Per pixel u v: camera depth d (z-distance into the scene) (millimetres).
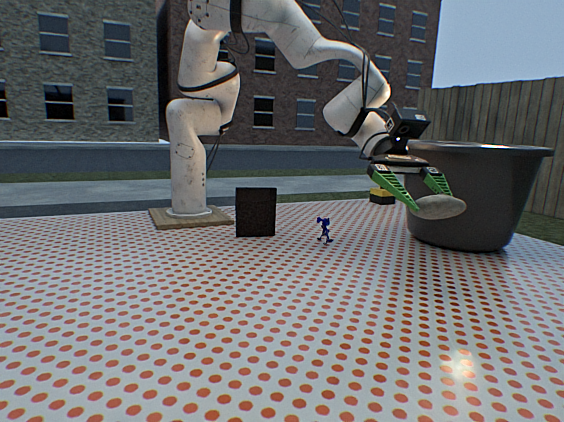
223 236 905
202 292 600
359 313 551
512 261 804
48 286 596
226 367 416
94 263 701
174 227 949
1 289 578
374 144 746
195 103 972
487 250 844
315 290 624
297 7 750
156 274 663
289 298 591
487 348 471
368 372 416
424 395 382
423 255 822
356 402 369
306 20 750
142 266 697
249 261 745
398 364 433
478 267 760
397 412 358
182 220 984
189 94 930
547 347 477
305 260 763
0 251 742
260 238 901
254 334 485
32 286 594
